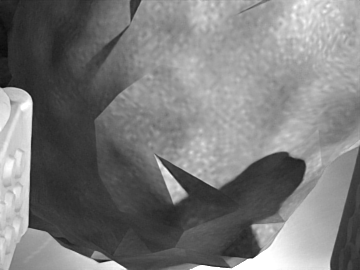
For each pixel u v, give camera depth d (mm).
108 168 115
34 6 123
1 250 96
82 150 116
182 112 109
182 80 107
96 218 123
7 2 129
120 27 109
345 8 106
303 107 110
